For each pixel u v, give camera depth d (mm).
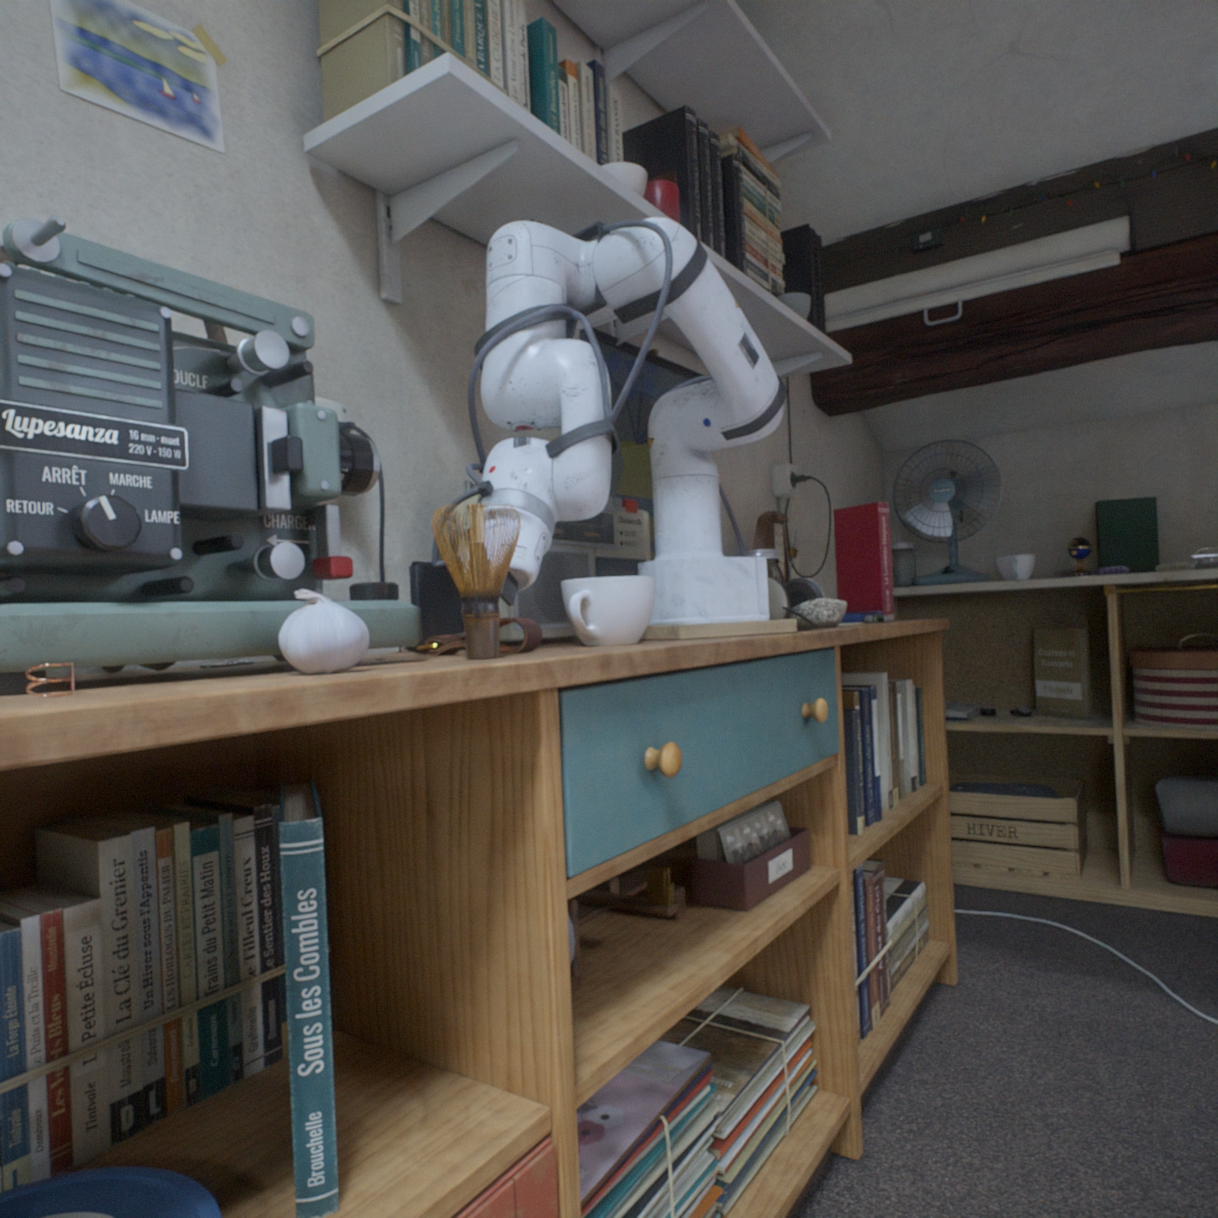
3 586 441
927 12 1485
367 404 960
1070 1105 1240
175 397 510
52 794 657
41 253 481
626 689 699
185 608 484
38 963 550
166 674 603
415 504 1015
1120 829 2043
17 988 539
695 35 1357
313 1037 504
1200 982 1615
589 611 796
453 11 899
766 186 1577
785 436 2016
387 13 825
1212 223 1578
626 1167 750
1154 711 2060
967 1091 1288
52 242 486
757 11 1539
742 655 857
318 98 921
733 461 1768
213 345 587
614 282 835
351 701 449
